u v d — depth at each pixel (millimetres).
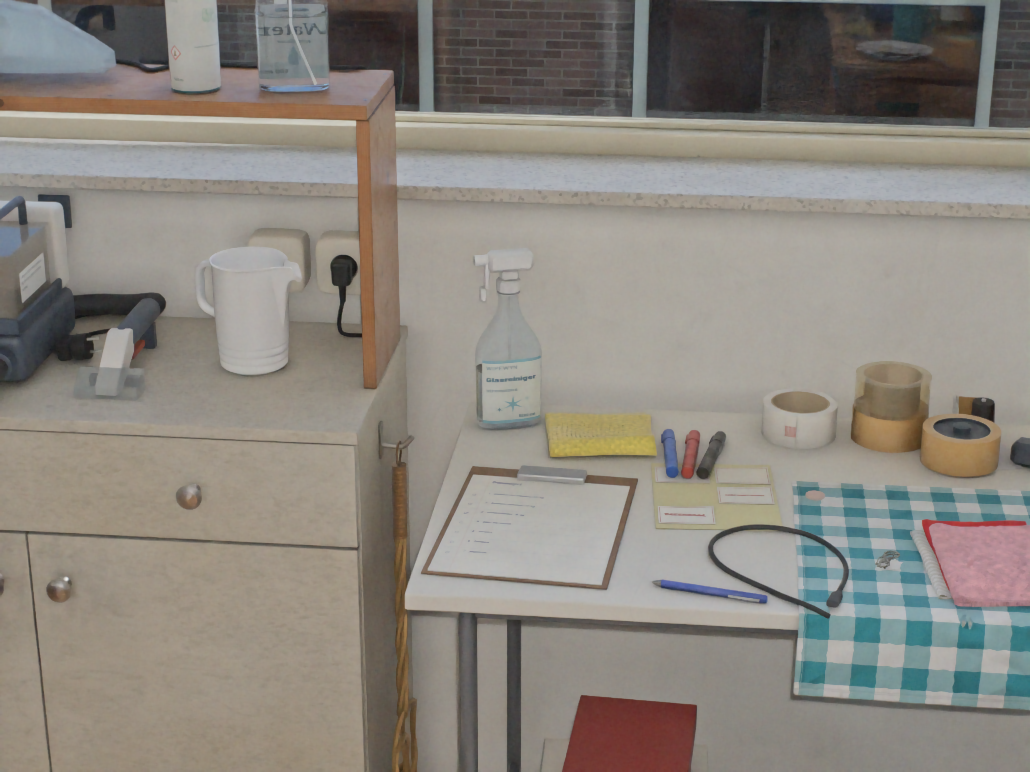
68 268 2724
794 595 2233
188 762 2645
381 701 2724
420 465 2882
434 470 2883
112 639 2585
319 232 2762
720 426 2703
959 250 2669
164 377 2605
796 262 2701
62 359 2654
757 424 2710
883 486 2514
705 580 2268
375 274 2520
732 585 2256
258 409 2499
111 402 2521
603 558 2312
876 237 2675
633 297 2747
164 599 2553
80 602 2569
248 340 2580
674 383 2789
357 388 2568
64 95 2467
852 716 2961
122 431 2463
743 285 2722
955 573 2237
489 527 2391
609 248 2724
